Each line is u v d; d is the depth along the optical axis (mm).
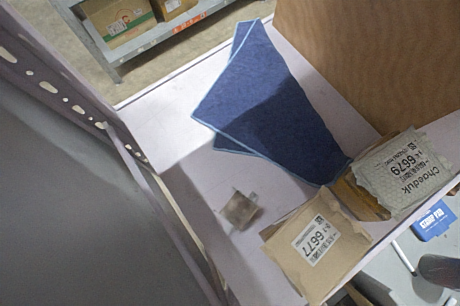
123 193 356
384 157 281
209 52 447
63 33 1881
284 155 375
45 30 1892
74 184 237
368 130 396
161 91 422
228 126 391
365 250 275
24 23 227
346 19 323
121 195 342
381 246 341
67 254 165
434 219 546
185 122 404
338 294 517
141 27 1572
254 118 396
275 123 392
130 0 1384
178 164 381
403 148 281
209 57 443
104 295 173
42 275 136
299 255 269
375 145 328
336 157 360
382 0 271
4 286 113
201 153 387
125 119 407
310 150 376
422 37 259
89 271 175
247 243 344
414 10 251
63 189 212
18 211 149
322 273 263
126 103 416
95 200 257
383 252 542
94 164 322
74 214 204
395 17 270
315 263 265
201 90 422
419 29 257
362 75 354
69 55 1816
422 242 548
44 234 157
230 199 335
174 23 1644
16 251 130
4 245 126
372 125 395
